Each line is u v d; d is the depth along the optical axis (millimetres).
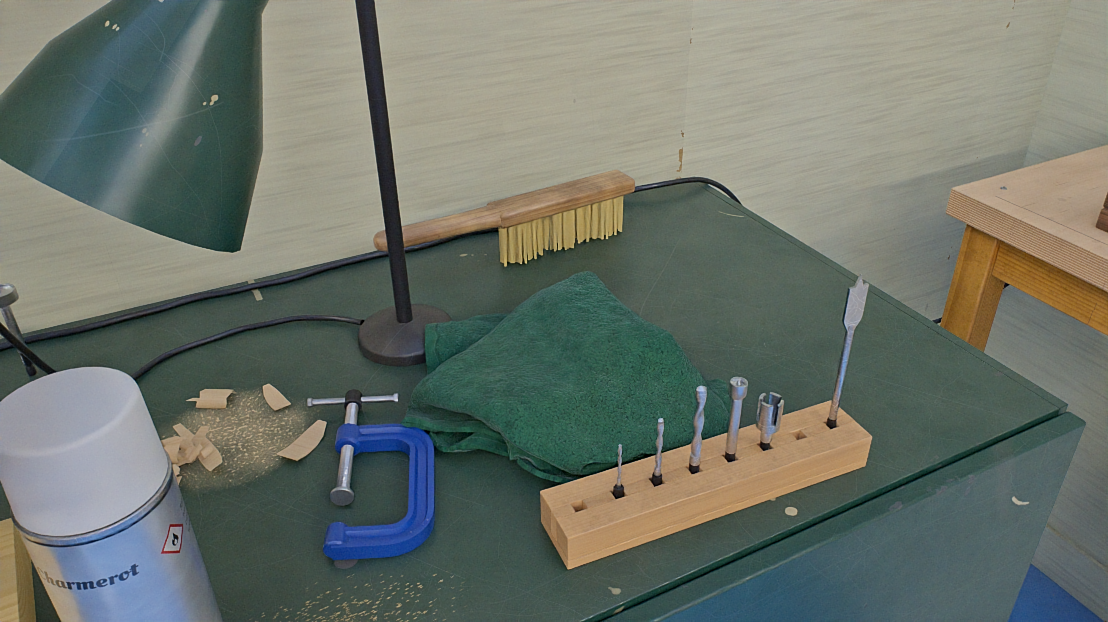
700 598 561
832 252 1354
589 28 976
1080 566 1567
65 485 350
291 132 876
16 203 790
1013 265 1037
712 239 978
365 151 922
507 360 706
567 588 565
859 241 1372
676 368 682
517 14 929
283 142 877
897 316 837
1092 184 1043
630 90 1040
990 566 752
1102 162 1099
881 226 1380
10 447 343
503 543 598
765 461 622
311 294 886
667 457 627
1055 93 1396
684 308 854
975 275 1078
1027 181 1053
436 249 966
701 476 609
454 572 577
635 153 1088
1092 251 902
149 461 378
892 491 641
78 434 349
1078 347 1472
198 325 839
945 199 1424
